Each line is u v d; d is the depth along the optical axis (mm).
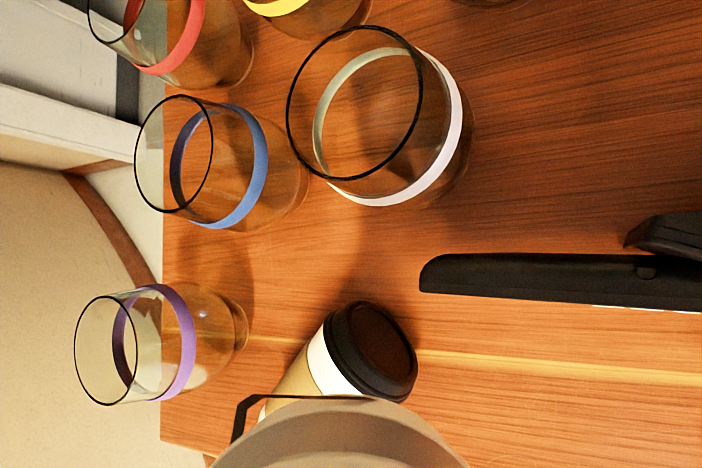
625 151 219
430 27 275
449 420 257
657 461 206
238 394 342
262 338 332
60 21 1578
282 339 323
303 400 142
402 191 196
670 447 204
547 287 171
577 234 228
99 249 1650
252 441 90
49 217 1615
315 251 312
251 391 335
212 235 365
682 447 202
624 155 219
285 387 253
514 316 242
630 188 217
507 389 242
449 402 257
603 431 218
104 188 1936
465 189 259
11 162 1792
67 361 1256
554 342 231
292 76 330
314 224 313
